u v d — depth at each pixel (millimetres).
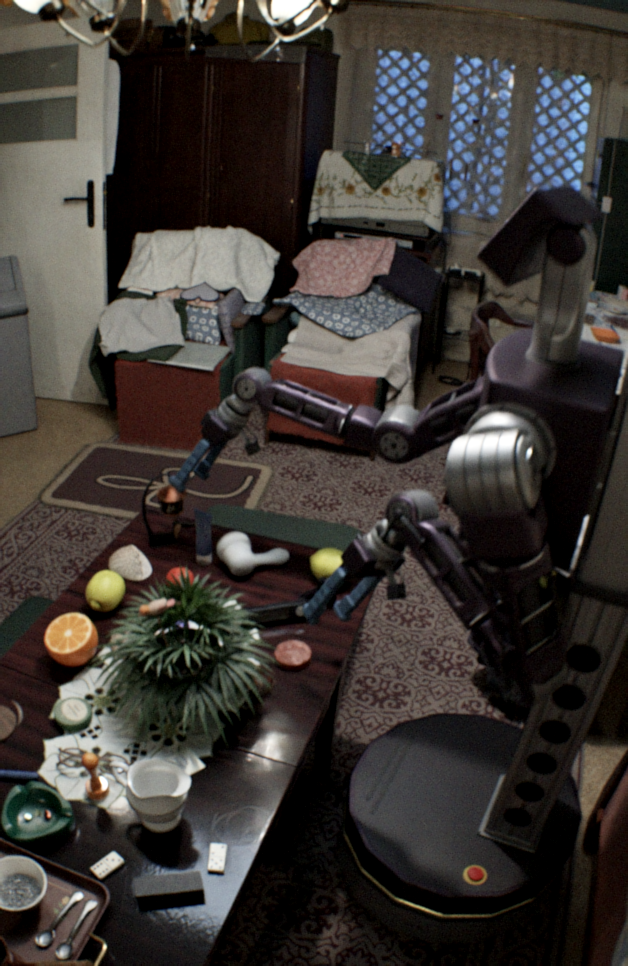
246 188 3906
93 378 3309
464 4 3557
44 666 1277
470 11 3509
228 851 978
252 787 1088
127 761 1086
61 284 3424
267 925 1419
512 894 1259
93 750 1120
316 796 1756
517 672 980
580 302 932
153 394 3229
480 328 2633
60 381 3697
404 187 3641
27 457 3200
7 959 697
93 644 1264
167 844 978
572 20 3413
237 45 3692
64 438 3381
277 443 3436
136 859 948
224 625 1148
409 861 1323
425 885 1273
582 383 928
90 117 2977
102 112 2958
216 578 1553
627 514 984
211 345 3276
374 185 3670
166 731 1174
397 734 1627
